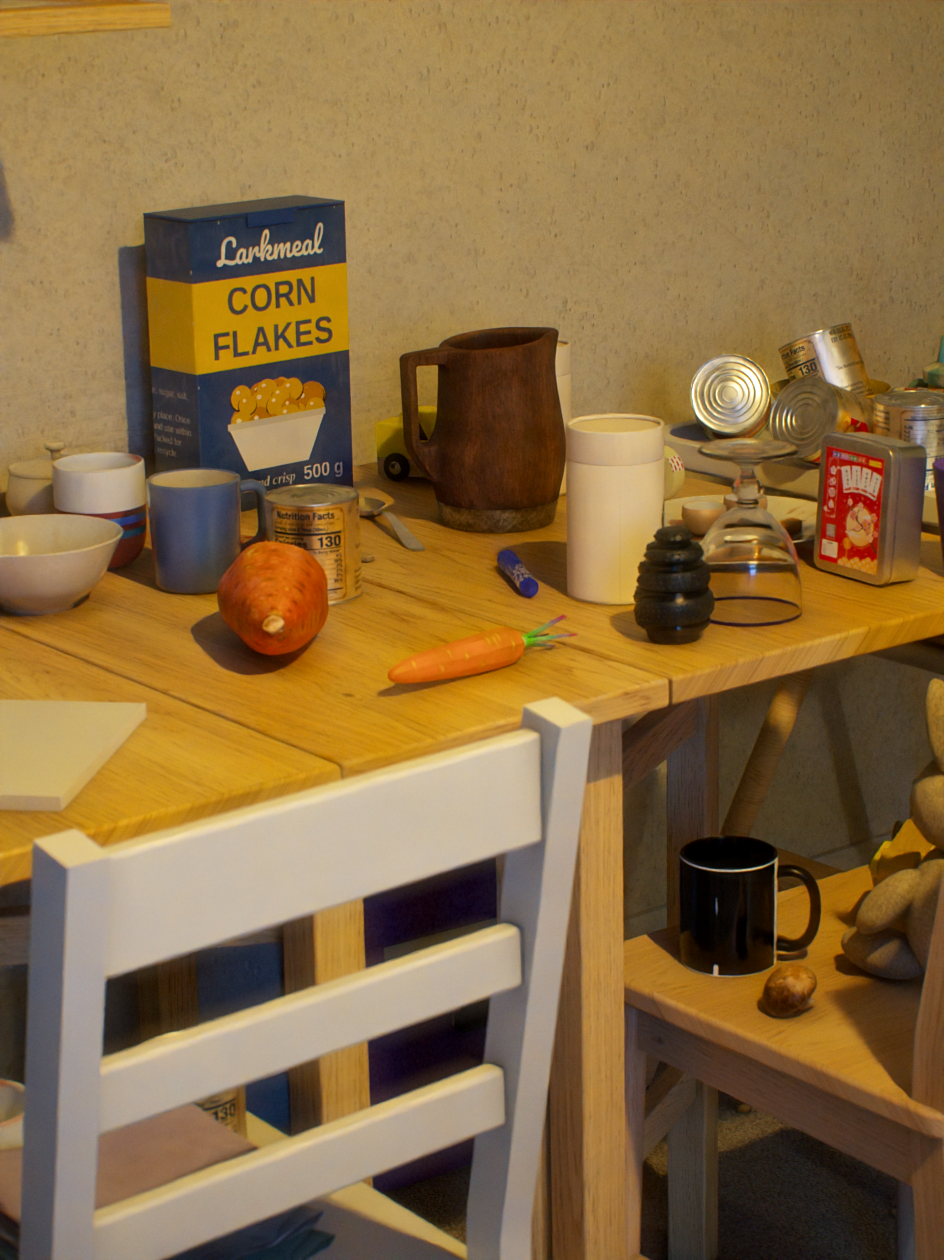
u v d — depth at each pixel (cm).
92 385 272.5
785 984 221.6
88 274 269.7
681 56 311.2
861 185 333.0
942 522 238.9
